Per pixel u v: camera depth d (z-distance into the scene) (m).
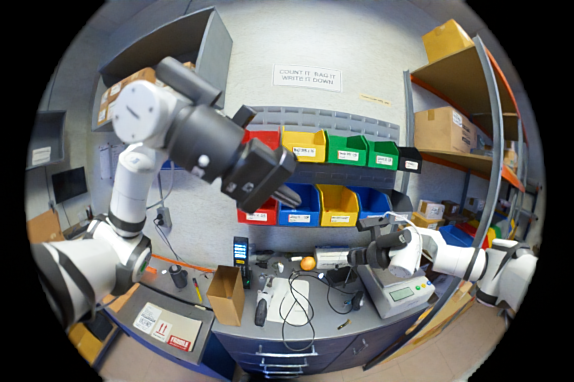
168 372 0.362
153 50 0.370
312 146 0.482
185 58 0.518
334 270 0.634
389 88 0.595
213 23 0.303
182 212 0.775
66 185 0.387
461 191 0.742
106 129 0.439
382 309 0.375
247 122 0.258
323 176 0.700
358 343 0.376
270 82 0.609
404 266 0.244
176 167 0.707
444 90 0.493
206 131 0.146
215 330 0.336
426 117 0.514
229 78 0.597
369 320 0.376
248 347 0.368
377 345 0.413
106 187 0.734
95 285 0.061
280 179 0.208
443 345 0.393
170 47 0.408
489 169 0.325
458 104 0.532
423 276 0.419
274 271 0.663
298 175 0.705
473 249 0.145
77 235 0.409
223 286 0.470
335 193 0.715
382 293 0.406
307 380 0.536
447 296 0.291
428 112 0.492
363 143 0.497
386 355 0.453
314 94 0.624
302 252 0.818
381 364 0.537
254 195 0.215
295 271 0.652
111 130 0.496
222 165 0.164
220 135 0.156
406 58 0.523
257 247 0.825
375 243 0.380
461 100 0.465
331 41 0.536
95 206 0.785
